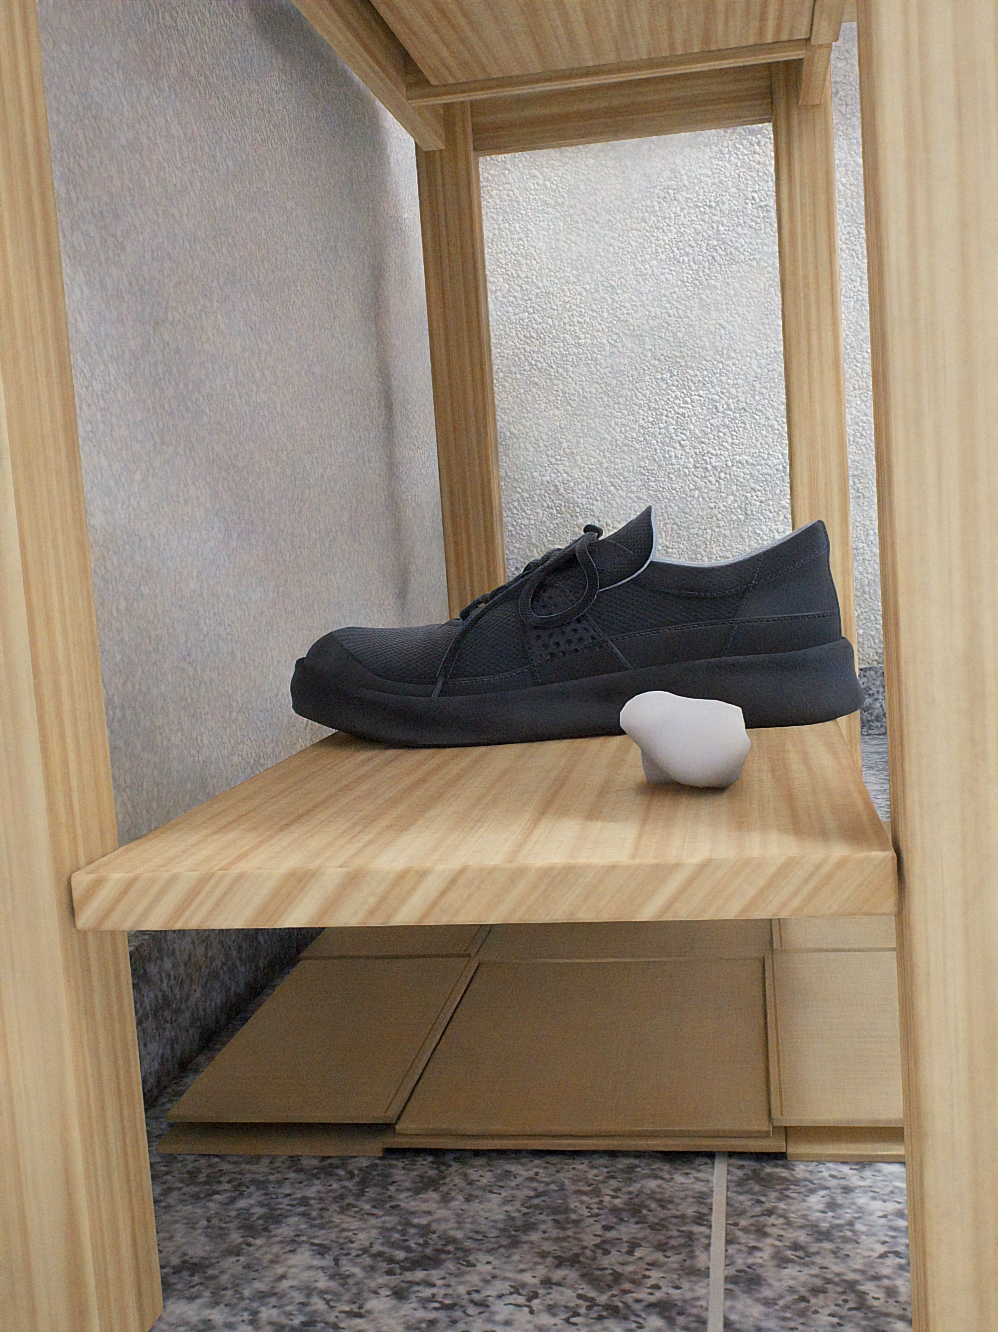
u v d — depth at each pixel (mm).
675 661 603
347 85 1121
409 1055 636
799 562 596
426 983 726
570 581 611
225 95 846
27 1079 419
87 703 436
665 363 1537
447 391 1154
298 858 412
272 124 930
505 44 915
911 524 358
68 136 641
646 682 599
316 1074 623
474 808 468
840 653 604
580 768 530
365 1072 621
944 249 349
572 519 1573
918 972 370
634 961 747
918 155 348
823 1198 515
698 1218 507
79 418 637
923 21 345
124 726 667
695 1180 536
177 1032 679
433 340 1152
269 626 874
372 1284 478
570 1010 685
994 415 352
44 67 622
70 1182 420
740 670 597
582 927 815
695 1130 554
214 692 780
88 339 650
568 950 773
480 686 605
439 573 1363
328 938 816
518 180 1543
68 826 420
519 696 601
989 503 354
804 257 1095
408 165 1321
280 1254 502
